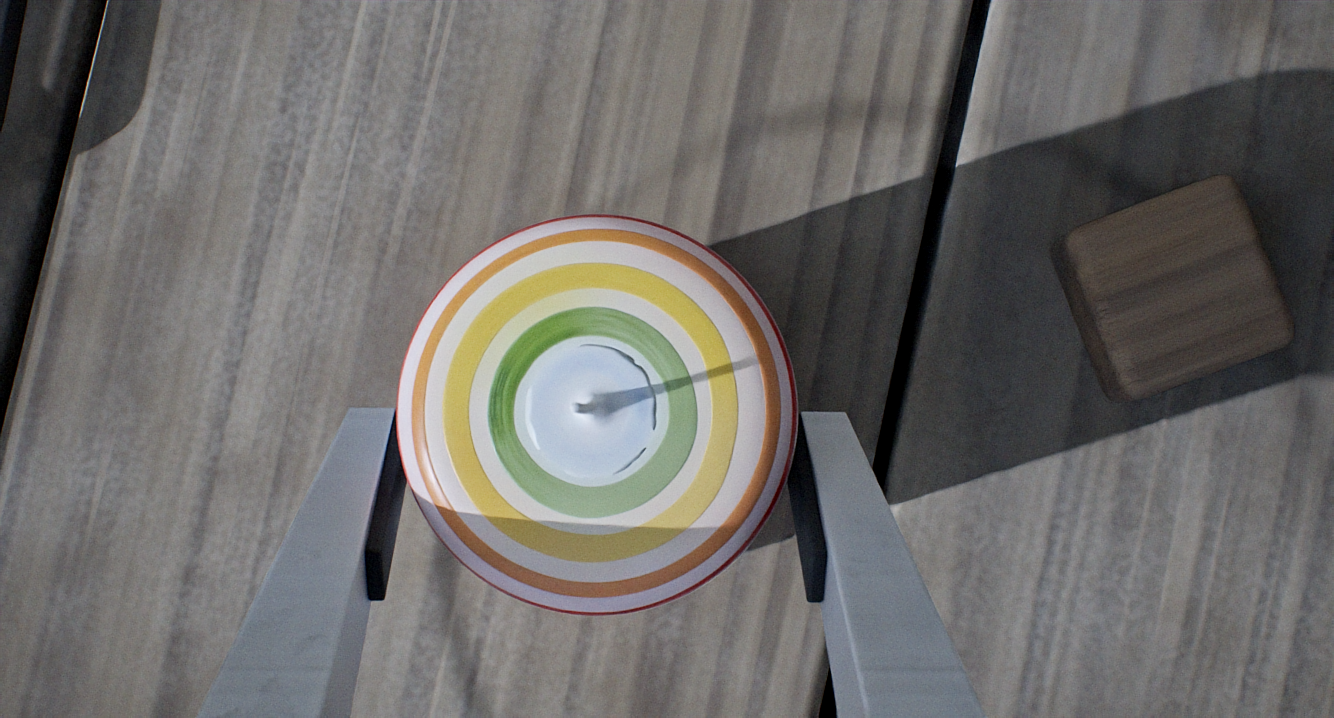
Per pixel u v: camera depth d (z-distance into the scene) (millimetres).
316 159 278
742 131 276
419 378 201
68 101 284
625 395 198
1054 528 269
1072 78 274
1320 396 269
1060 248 261
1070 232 257
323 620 179
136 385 276
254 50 279
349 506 199
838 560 192
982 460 271
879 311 273
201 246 278
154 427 276
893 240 273
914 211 274
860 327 273
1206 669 267
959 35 276
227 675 170
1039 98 274
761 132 275
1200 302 254
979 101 275
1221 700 267
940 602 269
